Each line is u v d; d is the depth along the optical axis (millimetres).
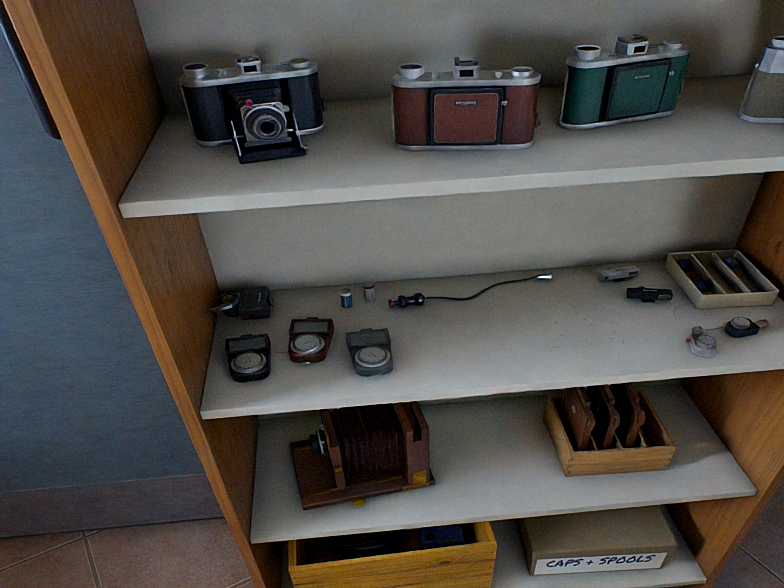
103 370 1164
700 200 990
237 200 607
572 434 1120
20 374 1153
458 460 1152
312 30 768
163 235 743
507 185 622
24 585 1424
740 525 1138
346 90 822
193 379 803
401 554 1146
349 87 820
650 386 1289
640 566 1289
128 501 1454
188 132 751
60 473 1362
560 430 1117
